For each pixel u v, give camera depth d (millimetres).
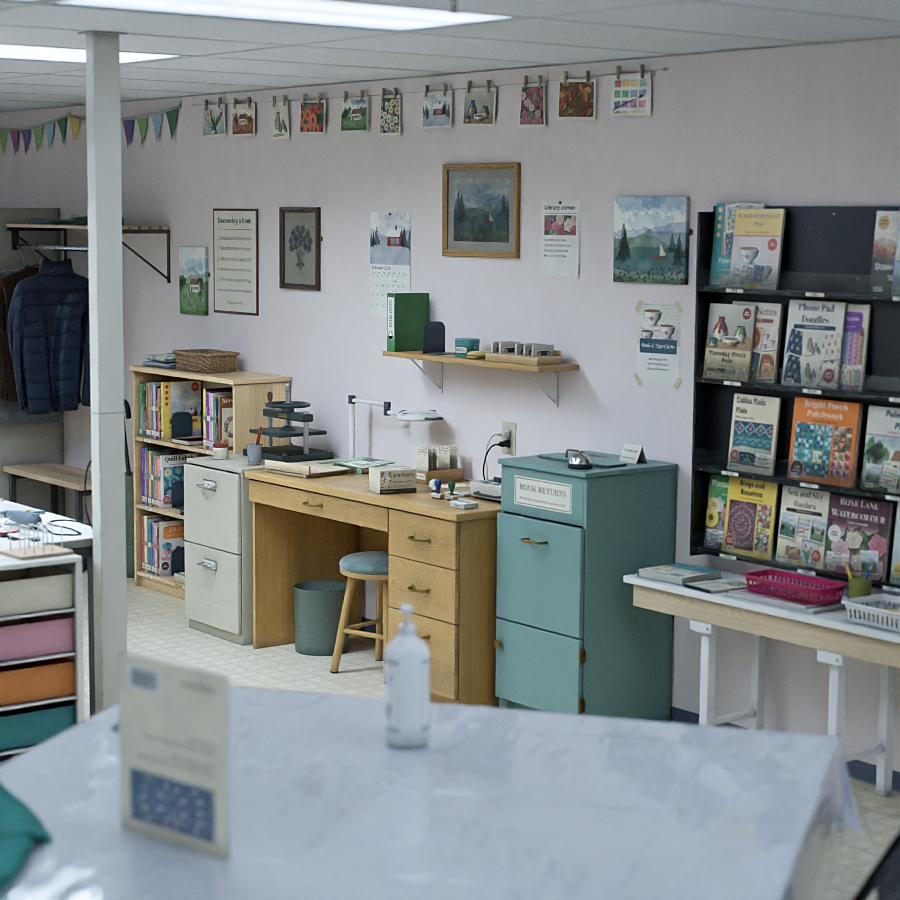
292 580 8045
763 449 6339
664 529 6726
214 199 9043
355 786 3557
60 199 10272
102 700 6131
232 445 8685
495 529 6927
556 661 6633
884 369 5976
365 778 3608
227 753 3129
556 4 5048
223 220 8975
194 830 3190
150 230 9321
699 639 6713
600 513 6531
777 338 6276
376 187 8027
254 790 3527
